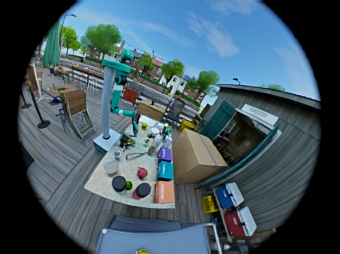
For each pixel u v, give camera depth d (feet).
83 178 1.895
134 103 10.252
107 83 2.140
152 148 2.499
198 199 3.646
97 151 3.372
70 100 2.022
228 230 1.233
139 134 2.969
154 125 4.078
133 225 1.014
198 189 4.370
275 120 2.227
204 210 2.972
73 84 6.493
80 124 3.760
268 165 1.968
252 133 8.961
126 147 2.164
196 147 3.883
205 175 3.905
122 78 2.059
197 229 0.862
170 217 2.310
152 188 1.519
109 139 3.655
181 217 2.425
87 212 1.011
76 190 1.330
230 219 1.584
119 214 1.643
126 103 10.433
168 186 1.521
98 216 1.145
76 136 3.015
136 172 1.689
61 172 1.299
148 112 9.241
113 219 0.906
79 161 2.281
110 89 2.394
